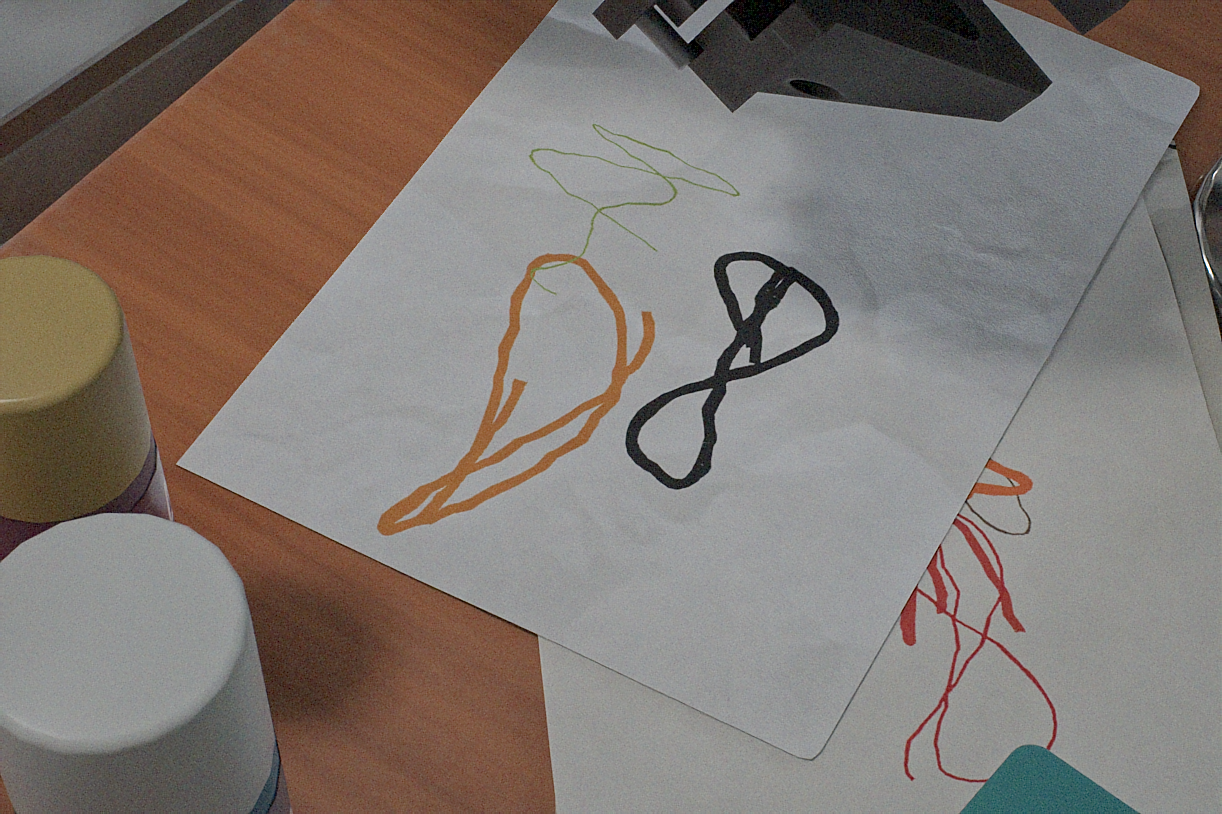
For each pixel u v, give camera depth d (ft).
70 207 1.890
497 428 1.777
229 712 1.241
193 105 1.958
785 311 1.852
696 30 2.028
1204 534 1.750
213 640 1.235
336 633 1.677
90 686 1.216
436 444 1.769
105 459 1.443
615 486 1.749
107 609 1.241
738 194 1.919
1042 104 1.989
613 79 1.988
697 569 1.711
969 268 1.884
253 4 2.912
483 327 1.833
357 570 1.707
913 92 1.626
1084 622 1.701
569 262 1.871
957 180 1.937
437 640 1.677
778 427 1.788
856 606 1.698
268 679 1.653
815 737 1.637
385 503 1.737
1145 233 1.905
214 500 1.737
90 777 1.218
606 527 1.728
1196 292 1.868
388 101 1.970
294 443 1.765
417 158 1.935
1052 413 1.808
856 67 1.604
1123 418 1.808
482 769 1.620
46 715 1.206
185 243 1.874
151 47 2.802
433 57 2.000
